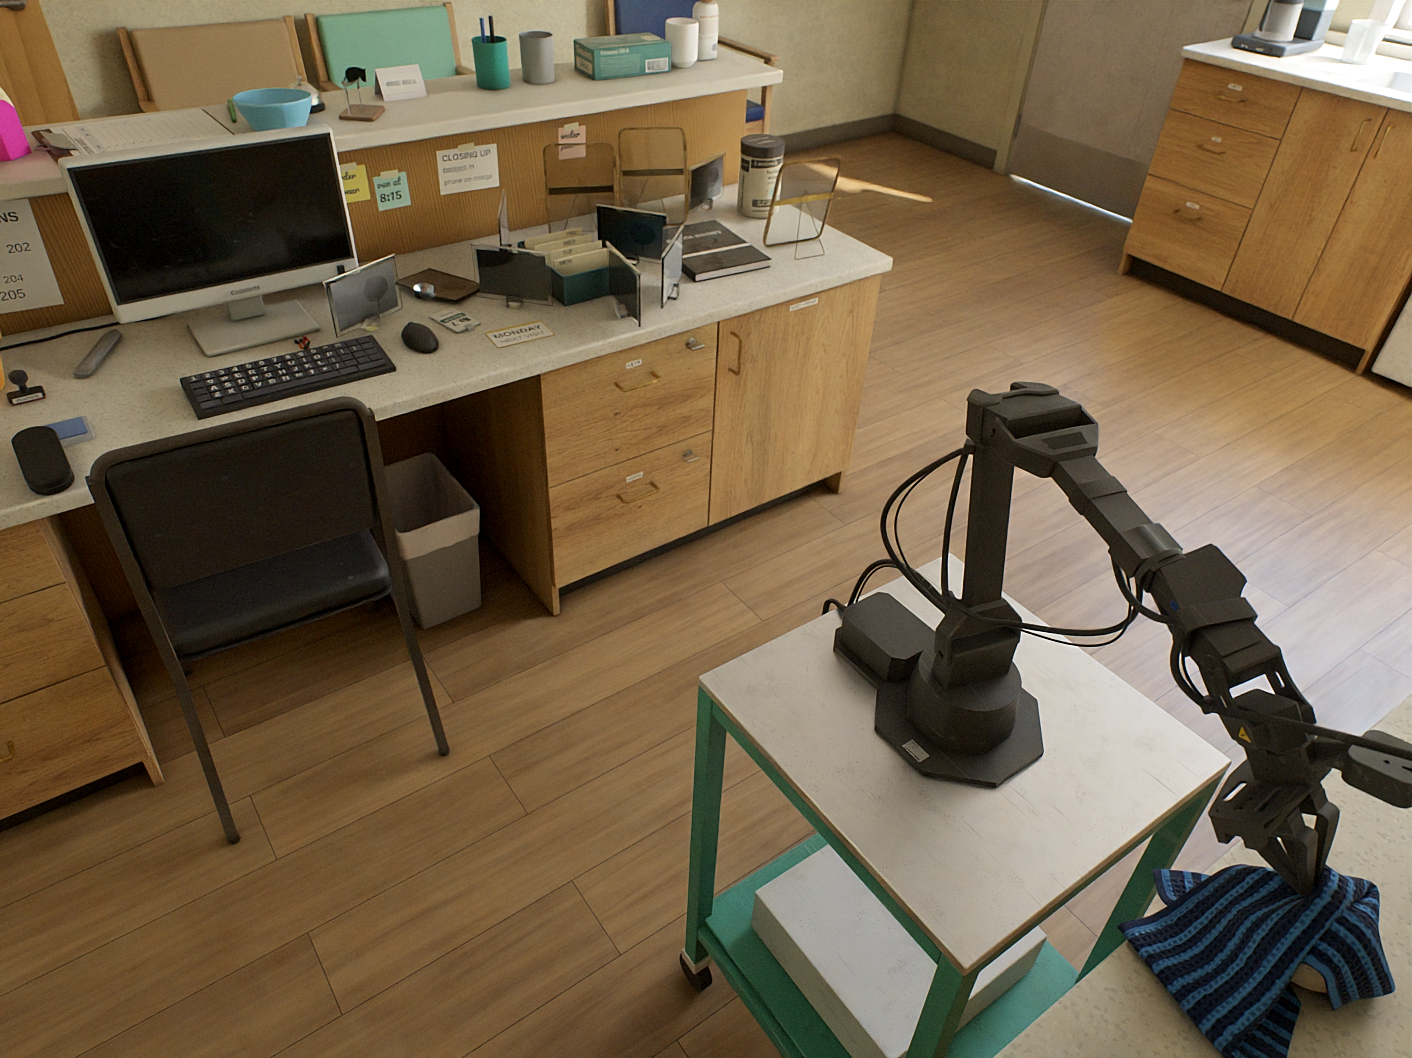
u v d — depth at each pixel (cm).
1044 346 373.4
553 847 196.5
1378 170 336.6
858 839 110.7
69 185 171.0
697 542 273.4
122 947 177.8
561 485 223.7
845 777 117.3
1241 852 97.4
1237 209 377.7
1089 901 192.2
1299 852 80.2
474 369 194.5
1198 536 284.7
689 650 240.6
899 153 546.5
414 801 203.7
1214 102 371.7
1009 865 109.0
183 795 202.9
